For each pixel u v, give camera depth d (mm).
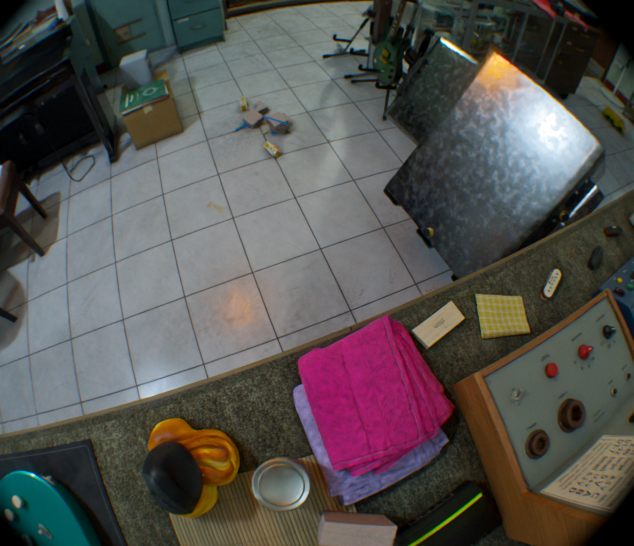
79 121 1772
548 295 559
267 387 516
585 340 442
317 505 427
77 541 331
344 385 458
